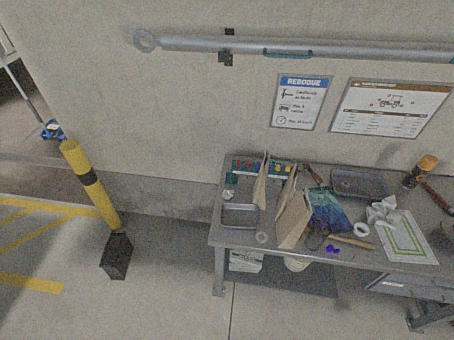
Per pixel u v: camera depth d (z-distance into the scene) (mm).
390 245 1075
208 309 1701
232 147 1490
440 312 1396
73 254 1999
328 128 1280
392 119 1174
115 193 2089
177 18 1023
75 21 1104
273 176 1248
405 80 1040
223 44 915
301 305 1707
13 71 4442
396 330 1595
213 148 1523
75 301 1753
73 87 1369
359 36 958
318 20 943
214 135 1446
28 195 2436
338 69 1060
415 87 1051
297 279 1665
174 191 1919
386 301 1714
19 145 2980
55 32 1157
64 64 1273
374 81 1063
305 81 1114
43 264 1946
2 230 2167
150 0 991
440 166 1332
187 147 1555
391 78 1049
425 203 1227
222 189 1315
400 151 1306
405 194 1268
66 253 2006
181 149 1578
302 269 1664
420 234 1109
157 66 1193
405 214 1183
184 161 1656
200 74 1185
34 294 1791
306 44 873
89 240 2083
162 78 1235
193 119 1387
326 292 1605
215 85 1213
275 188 1313
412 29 913
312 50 877
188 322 1649
